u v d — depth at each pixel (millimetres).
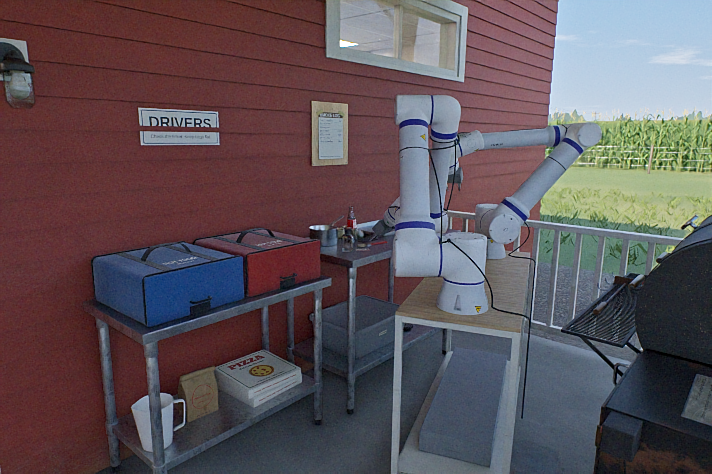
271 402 2318
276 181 2748
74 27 1876
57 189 1908
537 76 5318
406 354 3390
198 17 2253
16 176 1804
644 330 1657
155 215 2235
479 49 4285
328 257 2533
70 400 2053
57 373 2000
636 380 1458
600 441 1250
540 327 3574
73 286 2009
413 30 5713
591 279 5270
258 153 2617
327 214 3104
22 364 1905
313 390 2479
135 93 2085
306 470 2206
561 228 3360
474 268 1816
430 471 1986
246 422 2167
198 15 2253
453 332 3782
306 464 2246
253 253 2089
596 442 1334
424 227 1833
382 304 3146
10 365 1875
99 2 1939
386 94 3377
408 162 1909
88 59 1929
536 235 3500
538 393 2893
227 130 2451
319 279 2377
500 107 4741
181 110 2252
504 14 4556
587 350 3488
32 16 1771
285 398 2354
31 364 1928
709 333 1537
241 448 2356
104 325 2039
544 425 2571
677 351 1602
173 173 2268
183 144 2283
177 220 2318
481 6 4211
